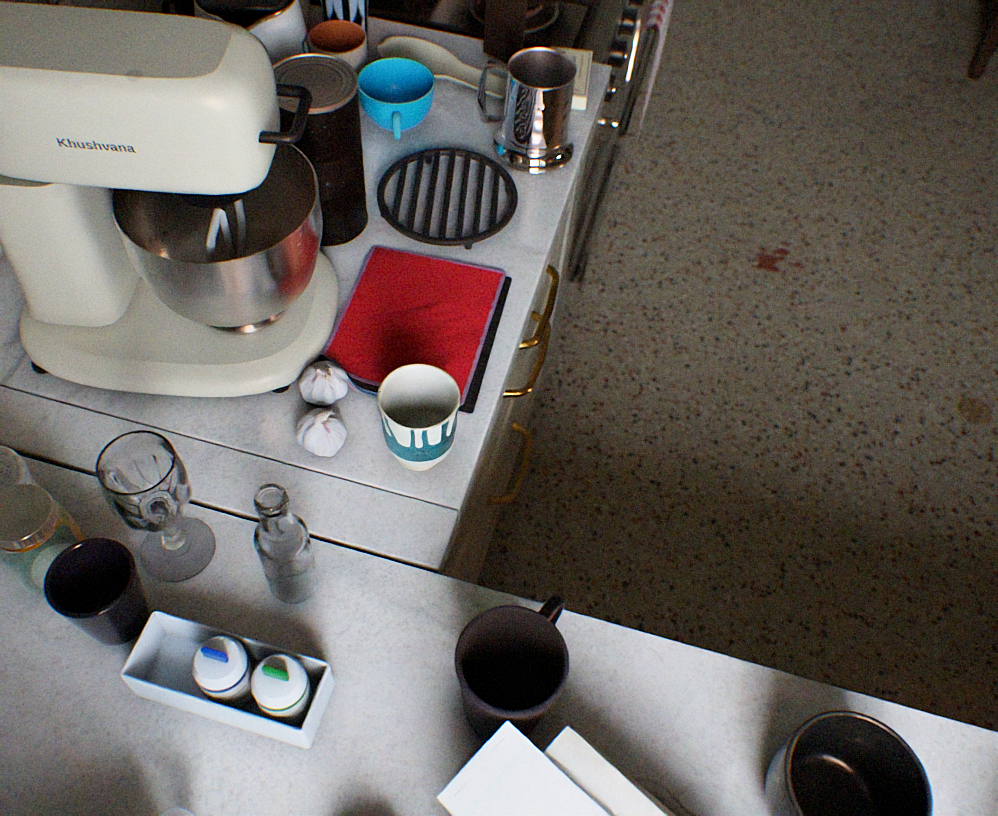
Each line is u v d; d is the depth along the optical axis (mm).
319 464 949
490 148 1251
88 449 949
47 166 813
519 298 1094
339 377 973
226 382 969
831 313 2321
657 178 2592
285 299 938
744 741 804
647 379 2175
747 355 2230
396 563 888
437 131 1267
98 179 822
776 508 1985
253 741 787
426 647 841
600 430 2085
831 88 2871
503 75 1347
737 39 3005
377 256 1118
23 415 969
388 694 815
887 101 2844
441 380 909
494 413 1013
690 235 2464
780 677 838
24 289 968
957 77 2932
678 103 2795
